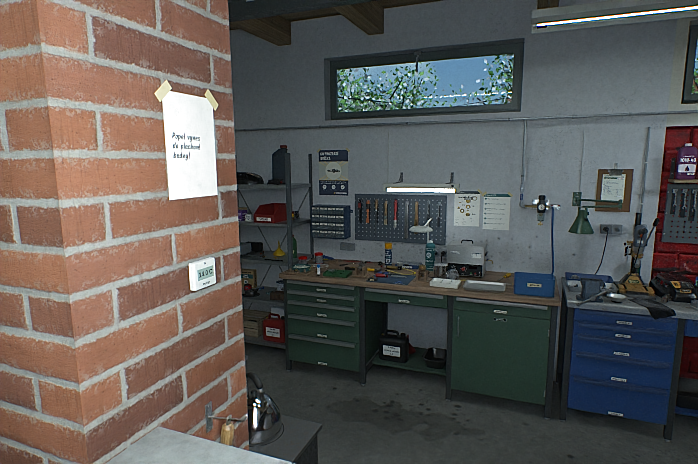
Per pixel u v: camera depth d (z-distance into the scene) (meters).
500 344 3.229
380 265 4.062
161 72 0.866
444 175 3.866
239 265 1.125
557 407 3.377
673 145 3.236
